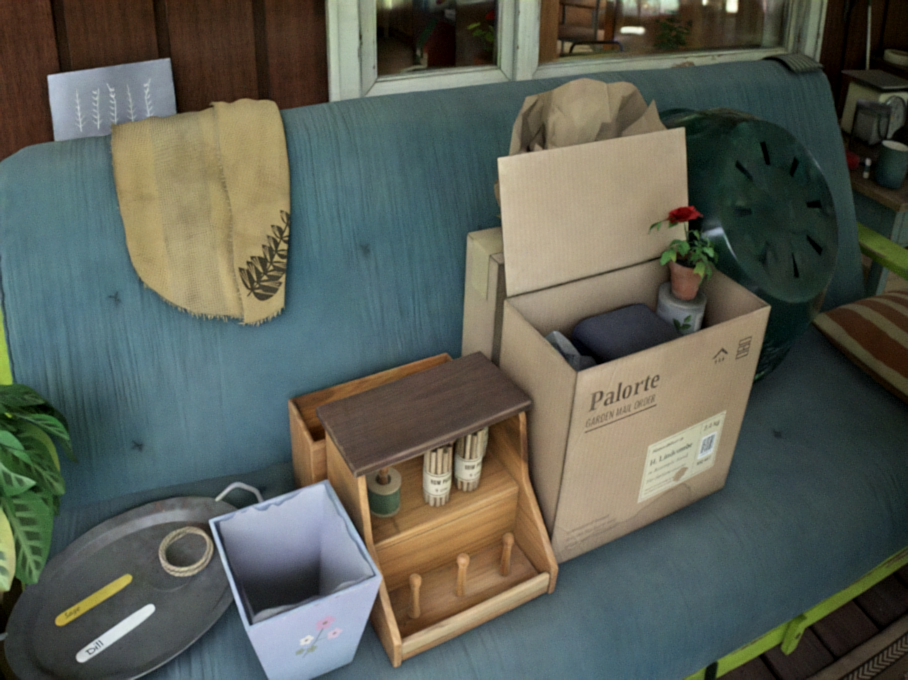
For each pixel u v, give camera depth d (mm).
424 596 871
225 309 1114
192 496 1035
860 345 1186
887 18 2063
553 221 941
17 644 812
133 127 1142
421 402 894
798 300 1026
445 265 1204
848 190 1429
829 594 924
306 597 881
